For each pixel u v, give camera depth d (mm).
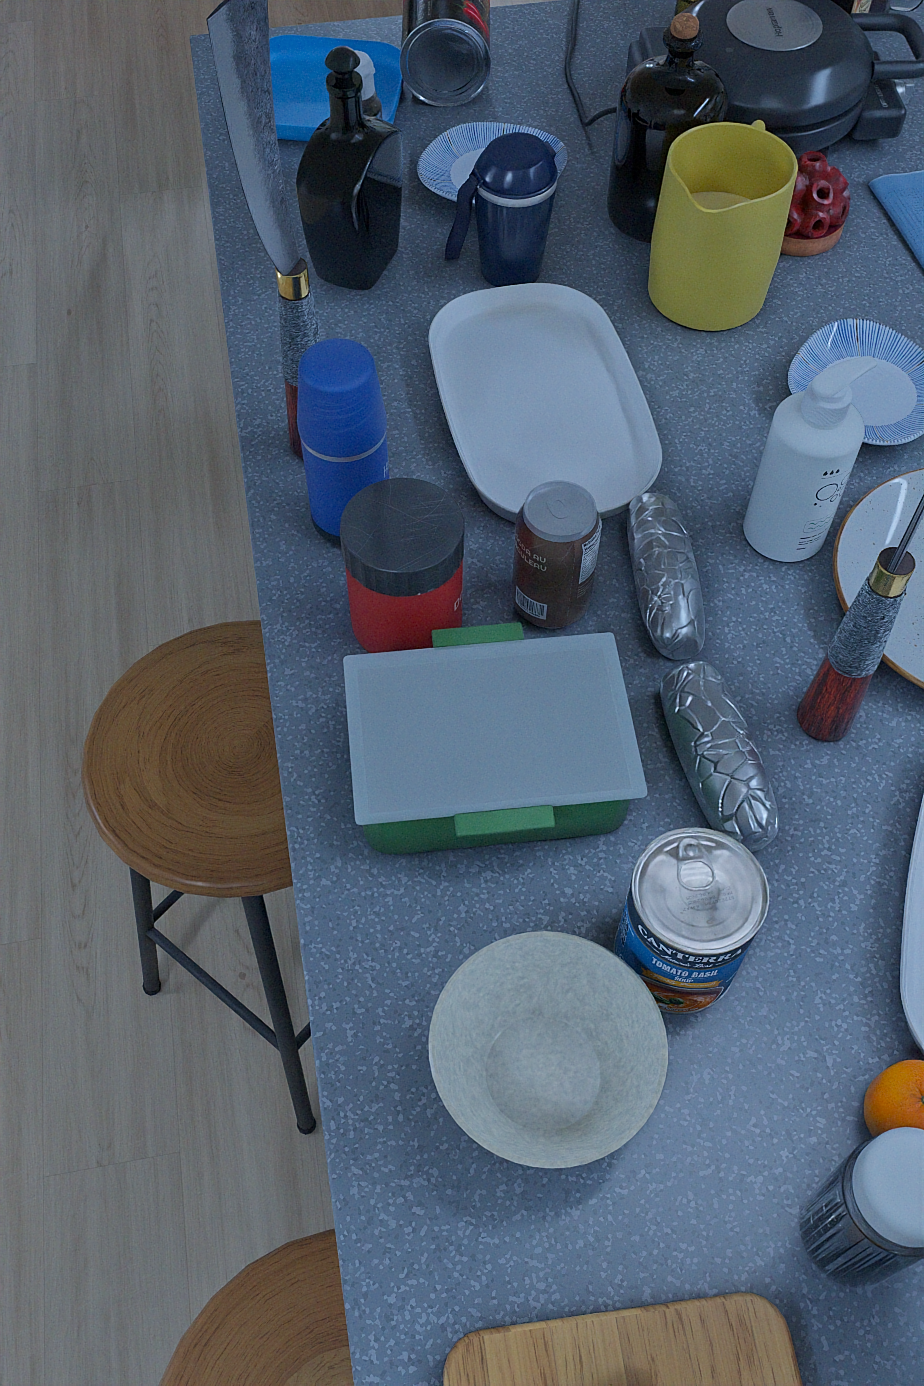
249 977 1868
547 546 982
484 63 1430
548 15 1573
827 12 1370
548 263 1326
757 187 1248
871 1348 787
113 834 1266
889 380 1219
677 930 816
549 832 955
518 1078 865
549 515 989
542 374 1231
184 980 1865
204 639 1394
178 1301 1637
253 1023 1603
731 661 1060
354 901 943
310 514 1142
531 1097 858
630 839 972
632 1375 761
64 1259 1662
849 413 1016
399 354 1252
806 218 1303
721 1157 847
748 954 923
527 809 907
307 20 3205
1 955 1883
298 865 958
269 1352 1023
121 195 2830
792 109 1318
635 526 1092
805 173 1297
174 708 1348
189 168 2883
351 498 1066
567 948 857
